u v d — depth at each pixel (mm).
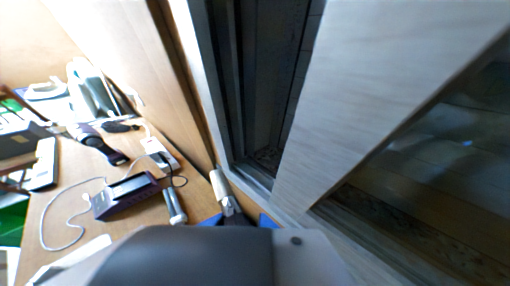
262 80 248
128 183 432
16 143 944
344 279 55
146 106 722
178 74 187
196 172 525
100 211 379
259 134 353
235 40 168
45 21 2414
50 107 1643
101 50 673
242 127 278
